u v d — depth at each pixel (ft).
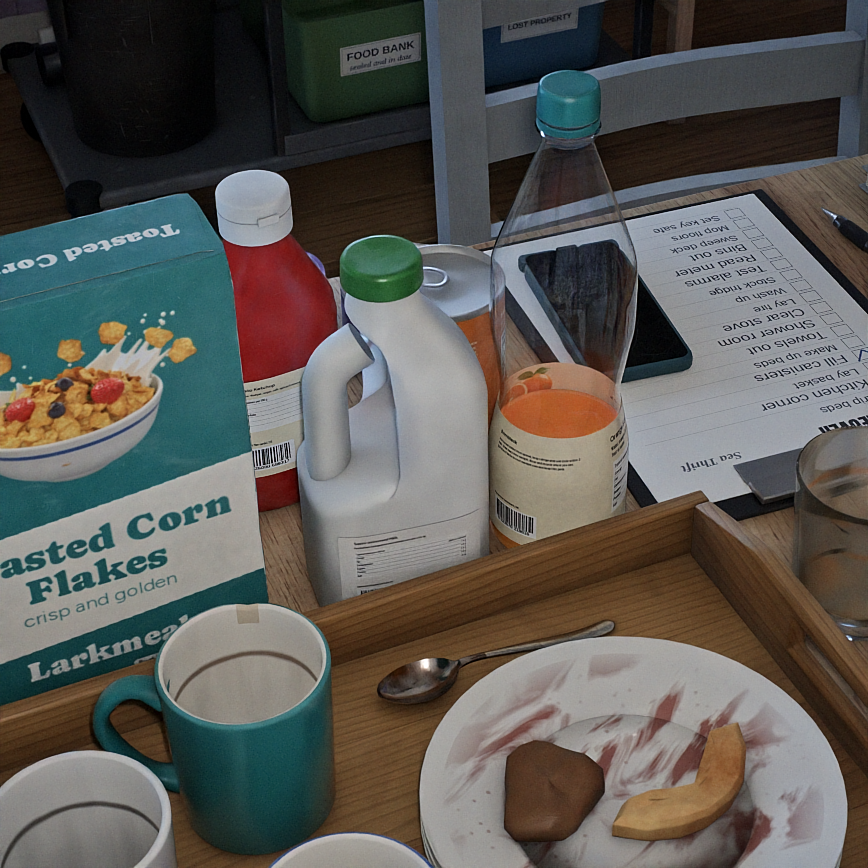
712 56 4.963
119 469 2.970
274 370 3.447
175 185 8.456
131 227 2.881
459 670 3.274
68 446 2.905
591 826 2.908
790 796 2.916
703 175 5.189
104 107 8.425
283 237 3.320
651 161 9.425
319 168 9.423
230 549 3.167
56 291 2.754
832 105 9.837
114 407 2.898
